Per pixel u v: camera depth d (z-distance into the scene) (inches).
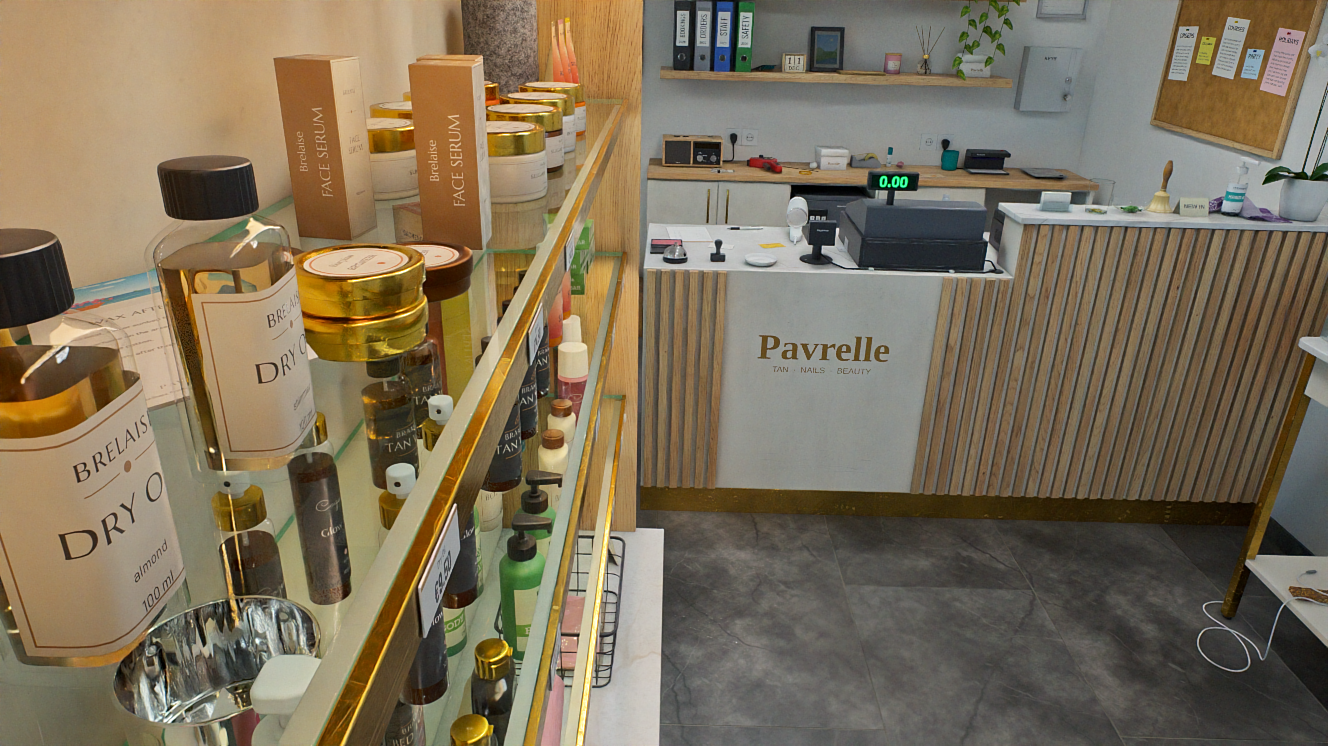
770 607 106.22
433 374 36.10
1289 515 119.19
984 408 117.83
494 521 51.10
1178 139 147.70
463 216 24.55
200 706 21.19
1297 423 95.73
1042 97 175.69
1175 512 124.63
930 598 108.57
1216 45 137.10
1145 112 158.23
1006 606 107.51
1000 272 112.82
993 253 121.76
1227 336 113.44
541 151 30.78
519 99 38.39
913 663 97.91
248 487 21.19
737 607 106.07
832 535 120.69
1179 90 146.79
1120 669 97.85
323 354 17.32
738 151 183.69
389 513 21.05
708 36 165.51
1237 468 121.68
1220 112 135.64
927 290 112.10
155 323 17.37
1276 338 113.43
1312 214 108.48
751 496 124.32
